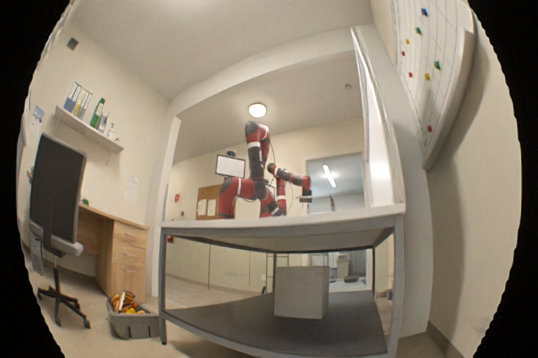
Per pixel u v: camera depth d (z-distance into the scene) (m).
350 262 6.148
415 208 1.157
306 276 1.222
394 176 0.651
